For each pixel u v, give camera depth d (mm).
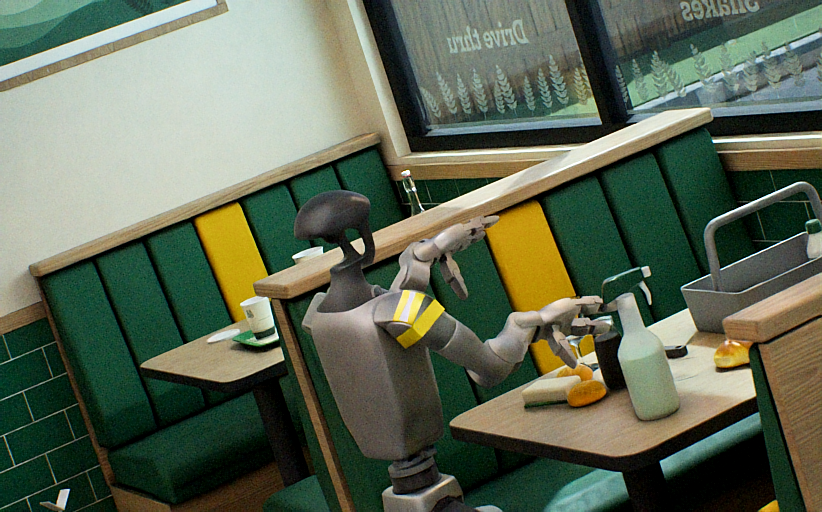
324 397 4803
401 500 3921
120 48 6594
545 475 4825
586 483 4649
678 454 4684
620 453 3795
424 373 3860
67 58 6519
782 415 3216
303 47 6876
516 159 6189
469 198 5066
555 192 5066
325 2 6907
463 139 6546
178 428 6457
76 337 6423
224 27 6754
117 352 6466
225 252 6643
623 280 3905
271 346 5652
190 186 6711
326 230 3812
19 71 6458
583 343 5036
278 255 6711
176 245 6584
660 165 5199
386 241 4861
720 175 5245
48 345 6506
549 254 5032
